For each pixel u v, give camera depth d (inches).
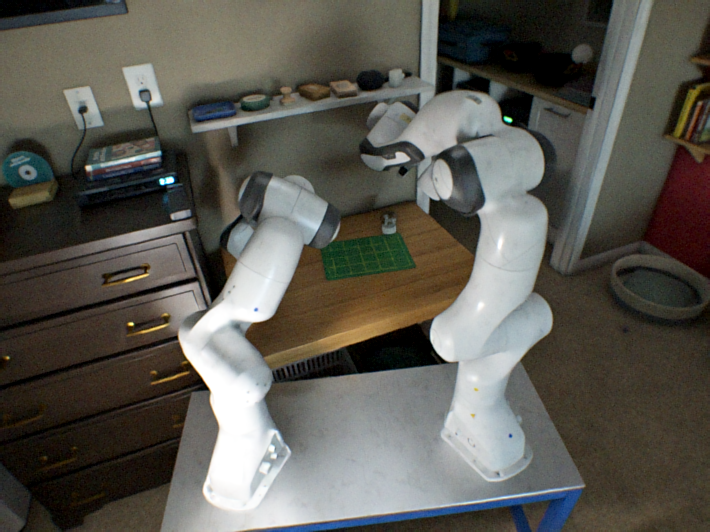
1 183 49.76
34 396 45.92
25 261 37.18
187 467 40.64
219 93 53.02
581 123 87.25
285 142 59.29
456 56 122.81
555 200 100.16
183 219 40.47
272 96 55.42
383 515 36.40
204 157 56.56
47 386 45.82
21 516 58.21
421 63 59.33
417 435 41.89
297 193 34.47
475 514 58.83
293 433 42.93
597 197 87.23
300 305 52.27
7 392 44.65
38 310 41.10
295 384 47.81
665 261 93.67
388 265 57.41
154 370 49.71
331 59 55.48
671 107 81.79
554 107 92.83
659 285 88.65
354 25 54.19
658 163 89.33
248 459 37.22
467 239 112.99
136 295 44.32
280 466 39.83
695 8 71.08
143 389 50.64
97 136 50.79
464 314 32.29
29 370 44.04
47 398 46.64
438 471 38.86
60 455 51.66
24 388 45.11
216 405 34.25
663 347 79.85
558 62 93.53
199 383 53.96
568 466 38.32
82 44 45.50
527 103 111.31
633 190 91.15
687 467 61.55
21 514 58.34
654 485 59.94
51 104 47.41
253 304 31.68
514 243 27.41
